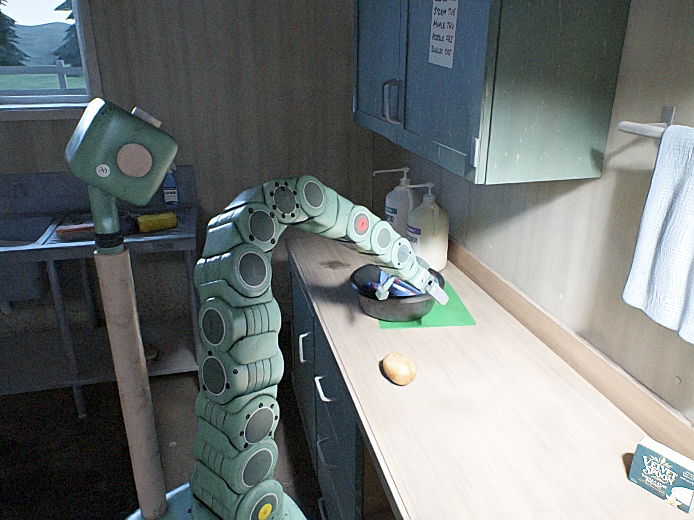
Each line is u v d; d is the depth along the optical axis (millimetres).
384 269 1327
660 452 1008
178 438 2503
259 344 908
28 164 2710
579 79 1187
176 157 2866
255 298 910
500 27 1106
